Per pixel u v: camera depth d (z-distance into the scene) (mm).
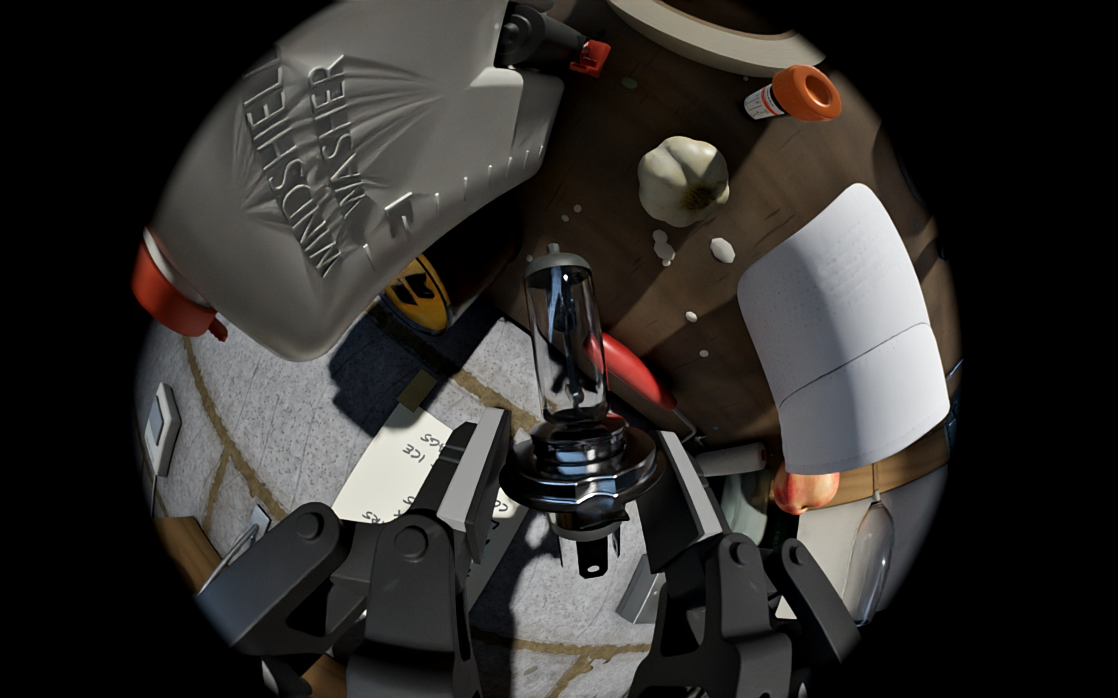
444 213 72
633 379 203
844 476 122
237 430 98
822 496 108
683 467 50
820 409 70
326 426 153
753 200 76
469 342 239
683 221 91
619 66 51
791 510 143
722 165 57
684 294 146
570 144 102
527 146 83
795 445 93
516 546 183
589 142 97
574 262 50
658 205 86
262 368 131
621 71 53
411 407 191
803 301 69
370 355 192
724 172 60
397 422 182
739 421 205
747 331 136
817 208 50
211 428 74
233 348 112
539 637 145
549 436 53
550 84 55
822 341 65
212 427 75
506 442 67
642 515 58
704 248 115
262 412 121
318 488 130
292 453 128
